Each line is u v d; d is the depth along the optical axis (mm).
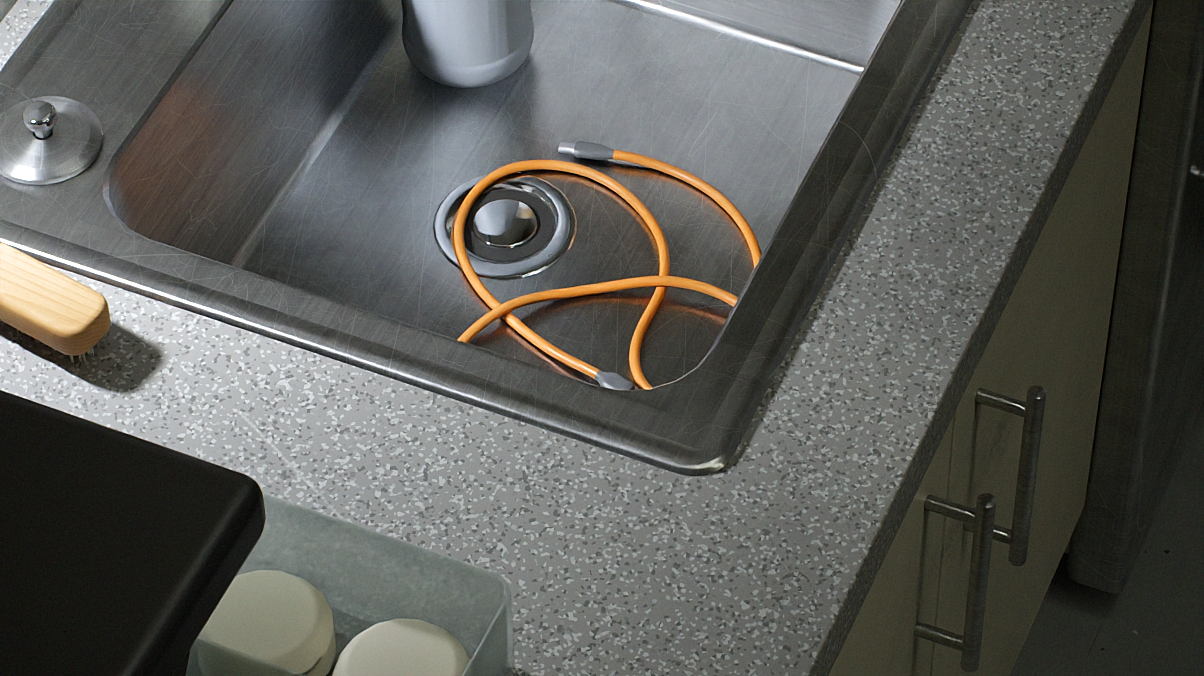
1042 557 2690
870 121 2038
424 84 2309
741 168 2255
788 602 1814
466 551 1839
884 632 2166
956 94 2054
